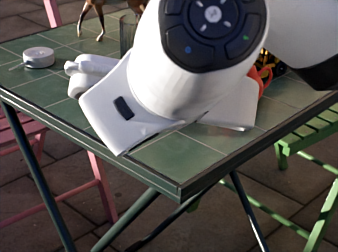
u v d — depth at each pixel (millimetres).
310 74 423
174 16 341
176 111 448
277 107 889
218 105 542
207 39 341
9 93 910
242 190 1380
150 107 460
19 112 1402
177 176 710
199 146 776
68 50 1085
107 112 476
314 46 402
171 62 350
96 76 531
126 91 474
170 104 434
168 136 799
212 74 348
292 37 406
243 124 545
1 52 1067
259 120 849
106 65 518
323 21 391
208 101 398
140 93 453
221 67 345
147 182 728
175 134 804
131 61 454
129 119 475
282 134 844
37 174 1048
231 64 345
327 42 397
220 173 744
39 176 1049
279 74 994
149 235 1668
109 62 535
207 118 539
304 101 911
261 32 345
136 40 393
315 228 1480
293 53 416
